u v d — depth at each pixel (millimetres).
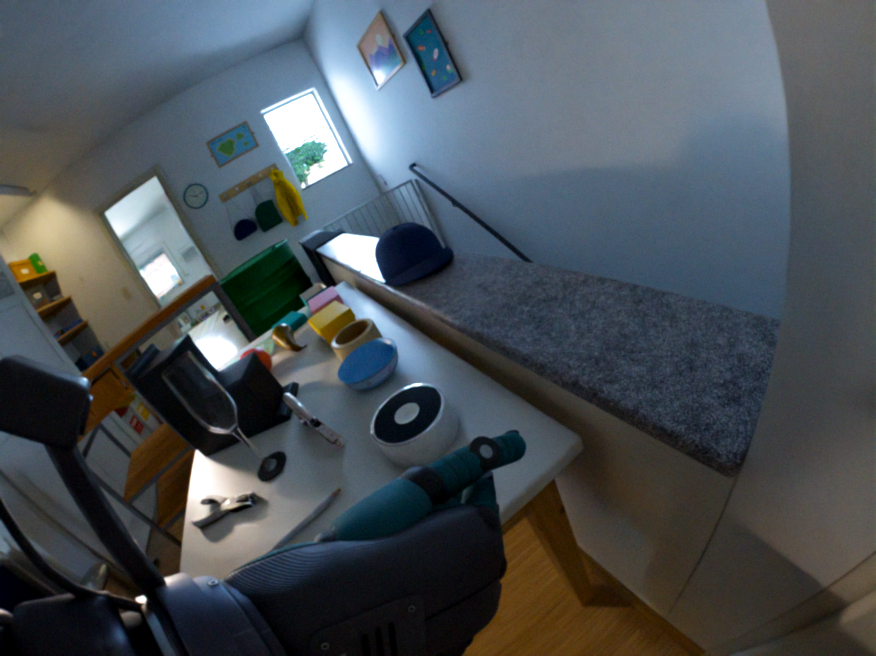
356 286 1214
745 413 196
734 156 815
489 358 499
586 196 1481
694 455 206
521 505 303
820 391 111
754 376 214
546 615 682
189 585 65
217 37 1952
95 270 2432
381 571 92
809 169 80
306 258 3497
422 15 1478
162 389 492
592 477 425
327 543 99
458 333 552
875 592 80
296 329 957
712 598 294
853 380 93
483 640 681
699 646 412
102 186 2285
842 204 74
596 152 1285
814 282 98
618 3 788
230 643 54
